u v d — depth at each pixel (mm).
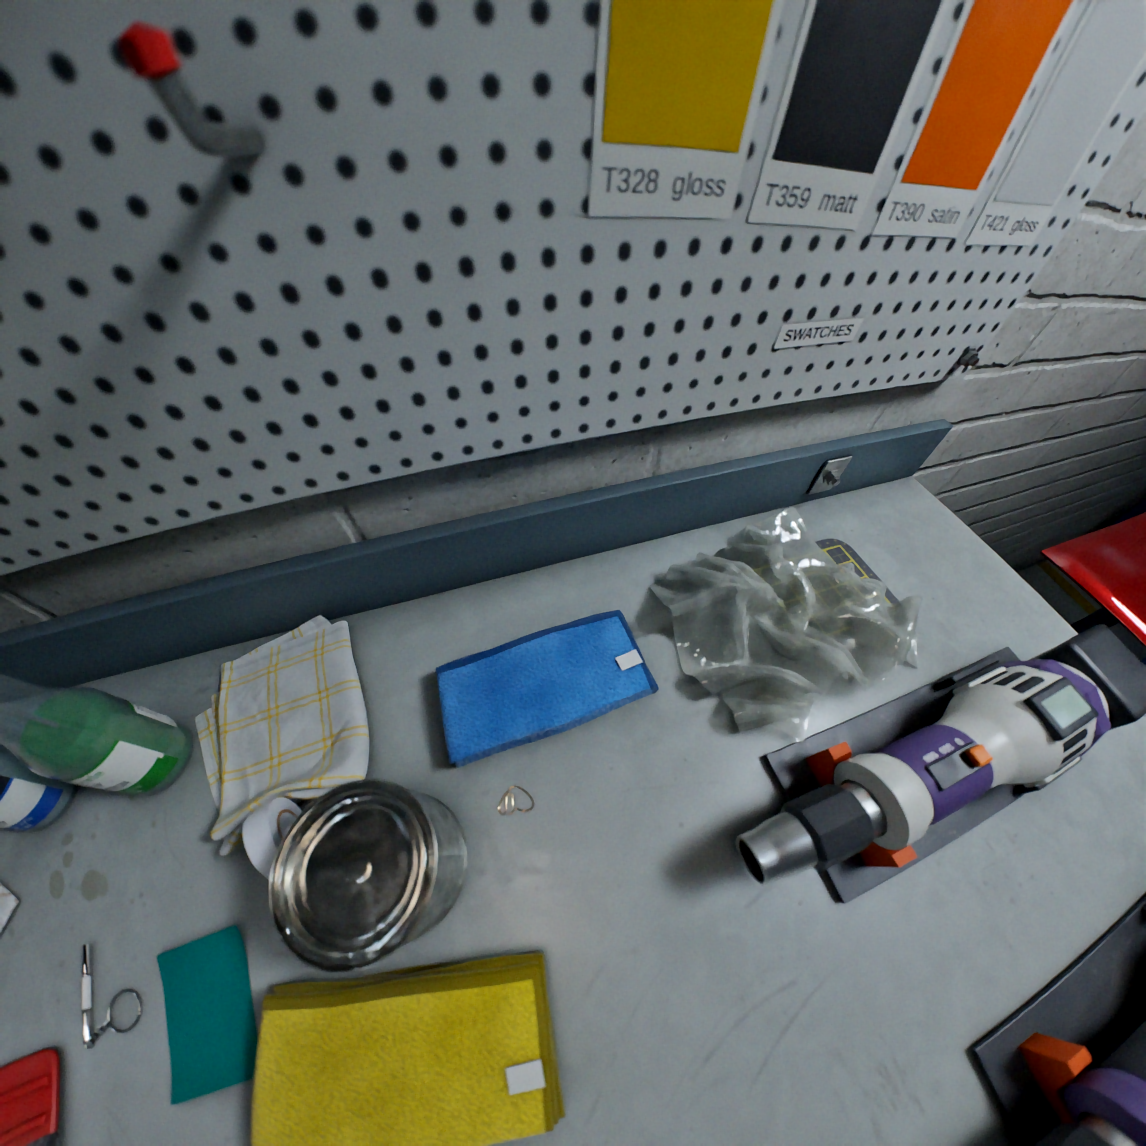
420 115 161
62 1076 193
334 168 166
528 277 231
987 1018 227
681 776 333
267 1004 222
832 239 262
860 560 467
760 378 345
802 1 157
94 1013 219
